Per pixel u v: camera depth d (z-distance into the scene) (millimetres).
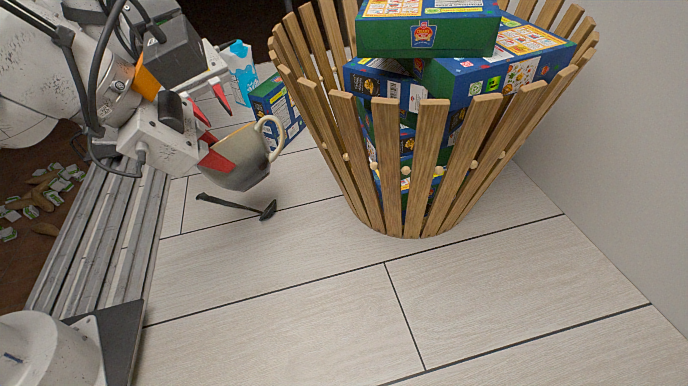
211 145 427
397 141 305
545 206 528
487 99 258
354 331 417
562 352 381
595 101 419
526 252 474
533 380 365
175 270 505
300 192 598
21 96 264
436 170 342
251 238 535
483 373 373
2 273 1585
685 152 337
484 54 309
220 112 815
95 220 589
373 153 478
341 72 534
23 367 309
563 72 274
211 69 506
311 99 315
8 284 1538
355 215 549
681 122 334
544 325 403
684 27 314
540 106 299
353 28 518
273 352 408
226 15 3979
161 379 399
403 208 470
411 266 474
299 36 452
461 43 306
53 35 260
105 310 428
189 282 488
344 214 553
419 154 317
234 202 595
